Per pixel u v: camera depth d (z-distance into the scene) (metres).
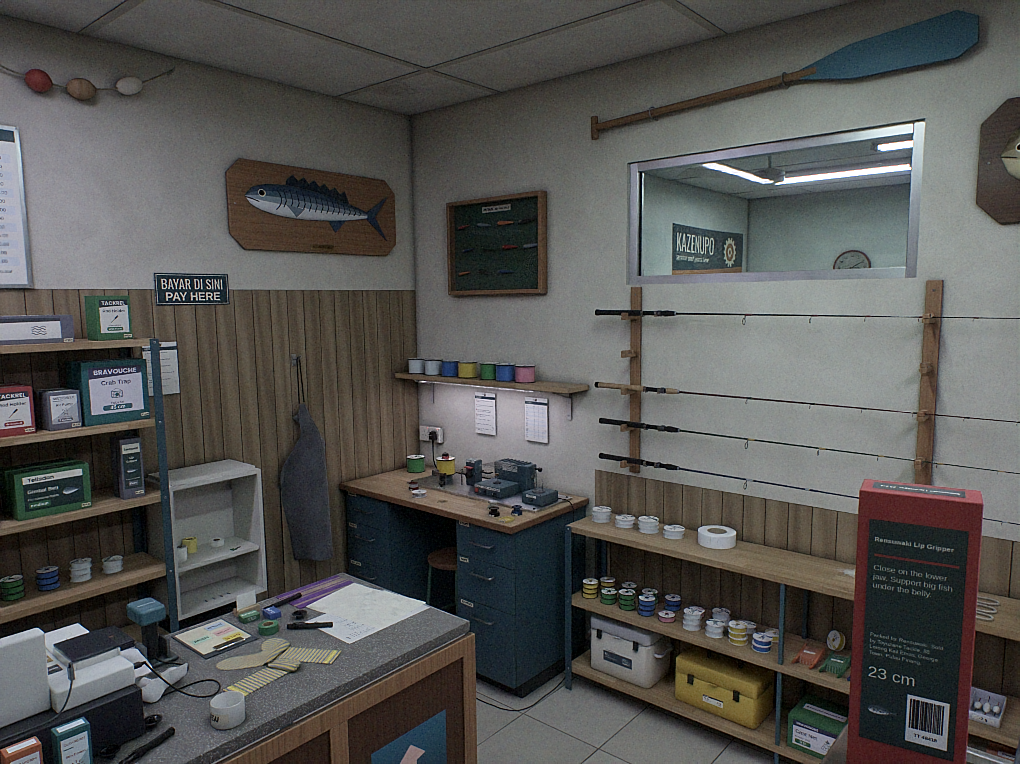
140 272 3.082
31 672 1.424
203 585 3.388
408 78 3.468
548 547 3.400
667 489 3.313
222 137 3.316
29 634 1.427
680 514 3.283
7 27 2.663
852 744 0.574
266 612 2.108
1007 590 2.491
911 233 2.594
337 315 3.867
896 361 2.645
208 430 3.362
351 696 1.747
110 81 2.941
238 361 3.452
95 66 2.895
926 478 2.605
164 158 3.125
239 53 3.095
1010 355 2.419
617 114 3.289
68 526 2.937
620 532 3.220
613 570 3.553
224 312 3.381
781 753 2.764
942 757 0.542
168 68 3.111
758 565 2.806
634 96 3.225
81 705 1.471
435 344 4.212
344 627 2.042
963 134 2.443
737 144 2.946
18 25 2.689
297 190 3.583
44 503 2.630
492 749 2.968
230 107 3.335
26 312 2.773
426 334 4.254
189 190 3.217
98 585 2.782
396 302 4.173
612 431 3.477
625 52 3.136
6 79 2.672
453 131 3.954
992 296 2.436
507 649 3.276
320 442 3.671
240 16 2.695
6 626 2.794
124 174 3.006
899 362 2.639
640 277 3.323
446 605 4.127
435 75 3.427
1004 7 2.337
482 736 3.057
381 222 4.027
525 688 3.356
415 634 1.996
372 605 2.186
